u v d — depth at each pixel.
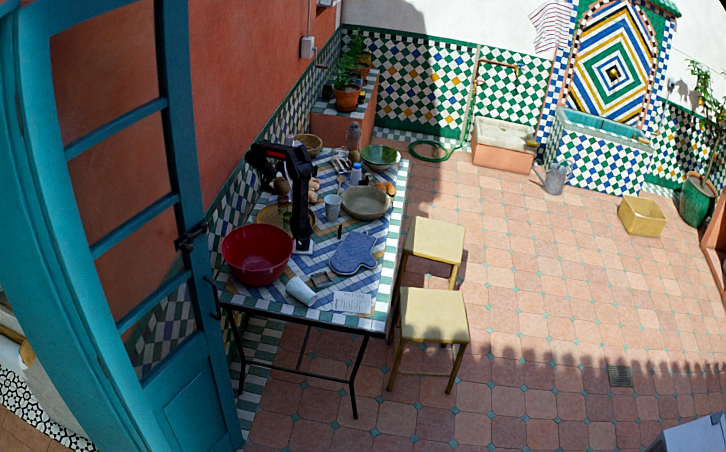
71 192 0.892
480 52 4.103
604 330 2.843
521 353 2.692
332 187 2.520
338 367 2.563
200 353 1.565
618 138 3.820
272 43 2.325
